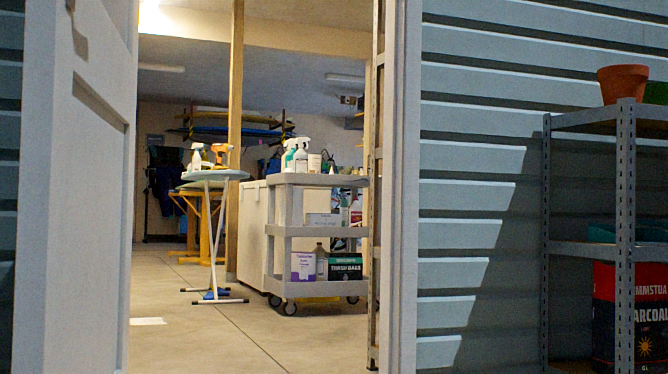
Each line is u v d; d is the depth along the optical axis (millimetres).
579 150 2213
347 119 12104
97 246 1235
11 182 1553
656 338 1970
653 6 2344
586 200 2208
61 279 892
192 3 5461
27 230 811
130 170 1576
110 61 1244
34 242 813
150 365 2487
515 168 2101
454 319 2003
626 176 1781
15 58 1577
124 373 1572
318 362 2596
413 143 1947
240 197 5059
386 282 1992
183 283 5119
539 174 2136
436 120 1995
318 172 4033
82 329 1114
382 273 2050
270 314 3732
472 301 2029
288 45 5925
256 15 5763
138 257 7524
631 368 1771
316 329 3301
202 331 3182
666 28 2366
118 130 1456
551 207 2151
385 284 2026
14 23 1563
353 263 3903
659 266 1985
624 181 1784
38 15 821
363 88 9132
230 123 5294
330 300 4284
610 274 1937
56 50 829
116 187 1450
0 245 1541
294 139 3897
